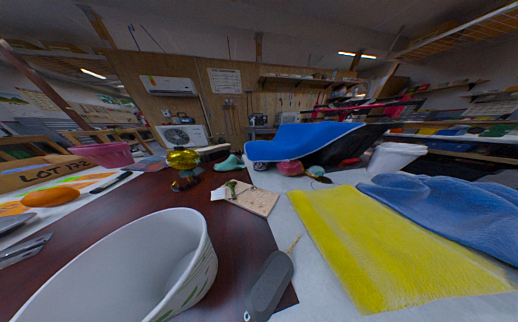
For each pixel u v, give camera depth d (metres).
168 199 0.235
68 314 0.052
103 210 0.209
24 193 0.273
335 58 2.549
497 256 0.106
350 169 0.358
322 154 0.336
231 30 1.492
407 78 2.484
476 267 0.106
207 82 1.749
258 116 1.860
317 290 0.103
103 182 0.319
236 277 0.112
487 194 0.162
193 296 0.075
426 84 2.205
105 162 0.397
